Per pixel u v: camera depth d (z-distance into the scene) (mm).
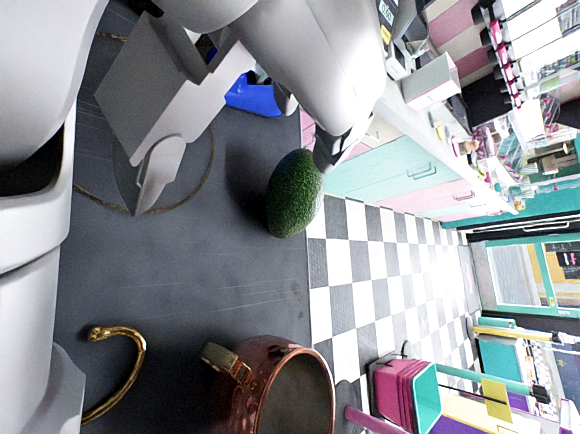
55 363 63
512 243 4323
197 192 266
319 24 68
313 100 87
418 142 1055
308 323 343
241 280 284
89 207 202
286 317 319
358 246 2150
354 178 1569
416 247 3011
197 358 238
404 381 1729
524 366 3599
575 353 3559
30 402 50
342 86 86
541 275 4044
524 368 3648
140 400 204
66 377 61
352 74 84
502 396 1708
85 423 178
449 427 2334
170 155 99
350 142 158
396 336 2342
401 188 1841
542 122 1728
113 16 239
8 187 65
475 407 2452
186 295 241
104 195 210
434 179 1687
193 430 226
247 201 308
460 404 2507
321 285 1751
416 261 2943
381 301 2261
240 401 184
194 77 83
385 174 1533
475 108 1695
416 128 953
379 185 1738
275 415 258
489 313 4464
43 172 63
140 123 84
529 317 4105
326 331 1709
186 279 243
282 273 326
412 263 2856
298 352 201
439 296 3264
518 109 1421
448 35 1342
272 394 271
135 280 215
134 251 218
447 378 2987
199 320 245
